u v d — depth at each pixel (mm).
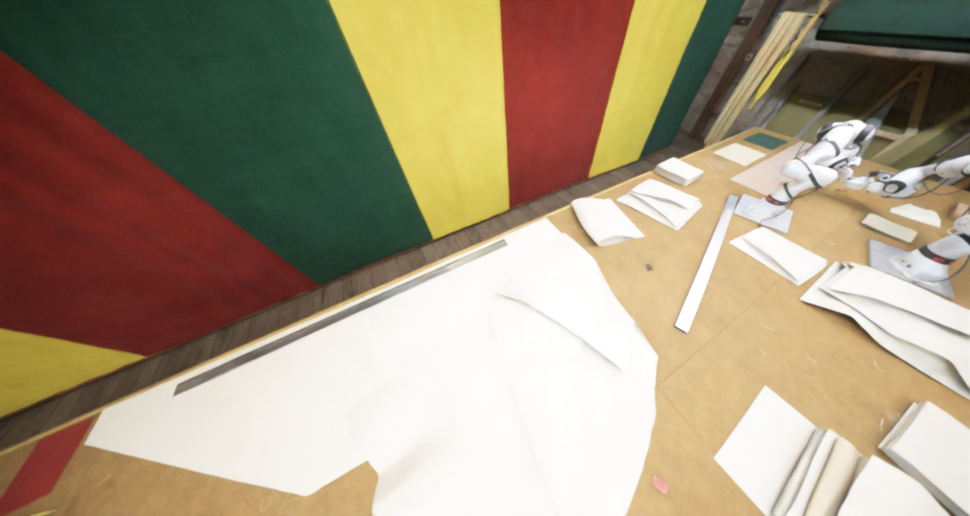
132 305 1557
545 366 911
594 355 960
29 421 1648
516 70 1793
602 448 745
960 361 835
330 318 1240
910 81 2175
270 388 1019
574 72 2036
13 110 869
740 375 943
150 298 1585
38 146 953
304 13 1089
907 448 716
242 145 1310
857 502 601
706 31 2432
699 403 891
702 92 3816
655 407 894
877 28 1731
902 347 956
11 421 1653
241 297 1946
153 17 895
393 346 1125
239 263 1758
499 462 772
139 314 1620
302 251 1944
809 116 2879
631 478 709
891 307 1008
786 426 817
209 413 960
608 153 3093
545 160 2627
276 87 1221
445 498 676
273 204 1599
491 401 920
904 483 603
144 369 1886
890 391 861
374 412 908
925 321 941
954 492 644
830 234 1426
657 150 3660
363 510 747
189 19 942
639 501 725
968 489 644
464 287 1334
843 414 828
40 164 980
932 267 1109
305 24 1114
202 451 870
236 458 852
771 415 844
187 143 1192
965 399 823
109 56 902
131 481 815
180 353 1969
